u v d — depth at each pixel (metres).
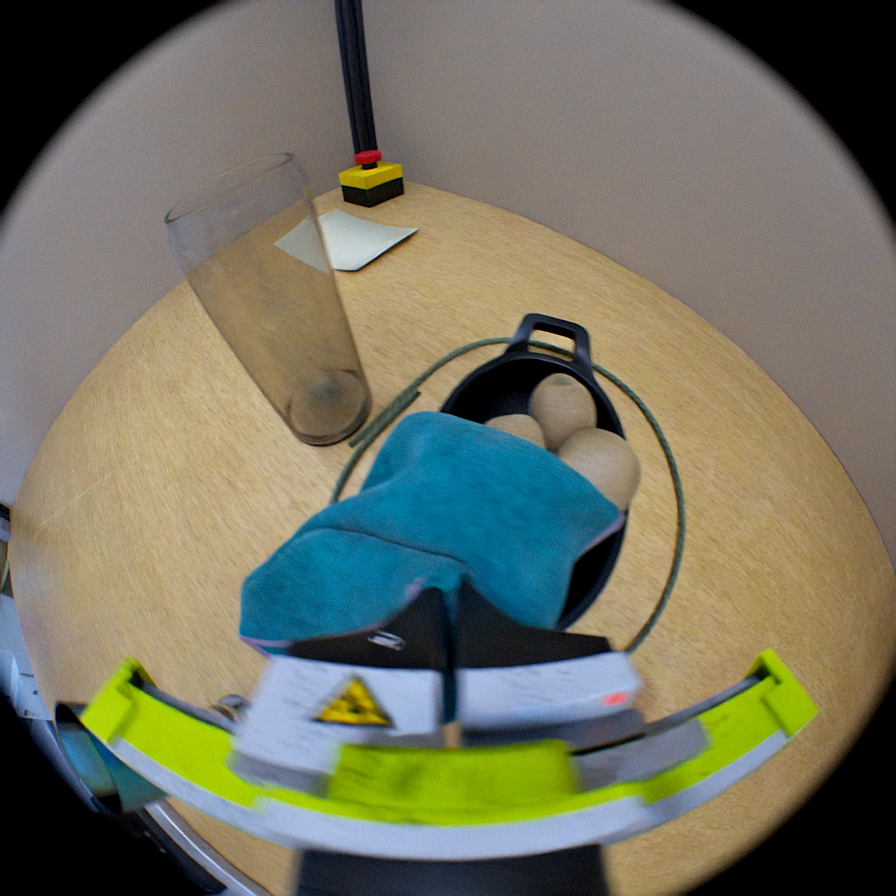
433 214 0.382
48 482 0.221
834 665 0.111
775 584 0.170
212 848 0.069
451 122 0.309
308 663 0.062
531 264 0.325
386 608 0.128
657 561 0.191
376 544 0.147
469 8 0.123
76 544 0.191
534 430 0.180
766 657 0.051
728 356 0.273
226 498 0.217
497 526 0.130
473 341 0.273
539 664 0.066
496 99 0.246
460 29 0.161
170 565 0.192
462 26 0.156
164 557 0.195
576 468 0.157
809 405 0.229
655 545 0.196
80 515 0.205
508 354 0.221
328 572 0.154
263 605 0.153
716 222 0.205
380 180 0.374
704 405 0.244
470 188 0.392
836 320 0.146
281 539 0.204
